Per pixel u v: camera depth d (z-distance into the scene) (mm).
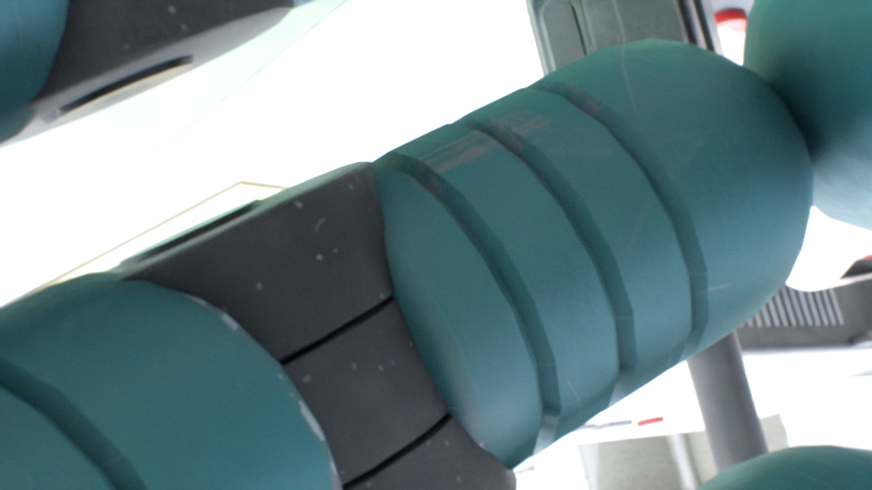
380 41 431
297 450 73
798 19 103
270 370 75
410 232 86
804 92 103
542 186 90
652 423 815
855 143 101
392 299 85
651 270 91
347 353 81
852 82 98
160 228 562
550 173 91
